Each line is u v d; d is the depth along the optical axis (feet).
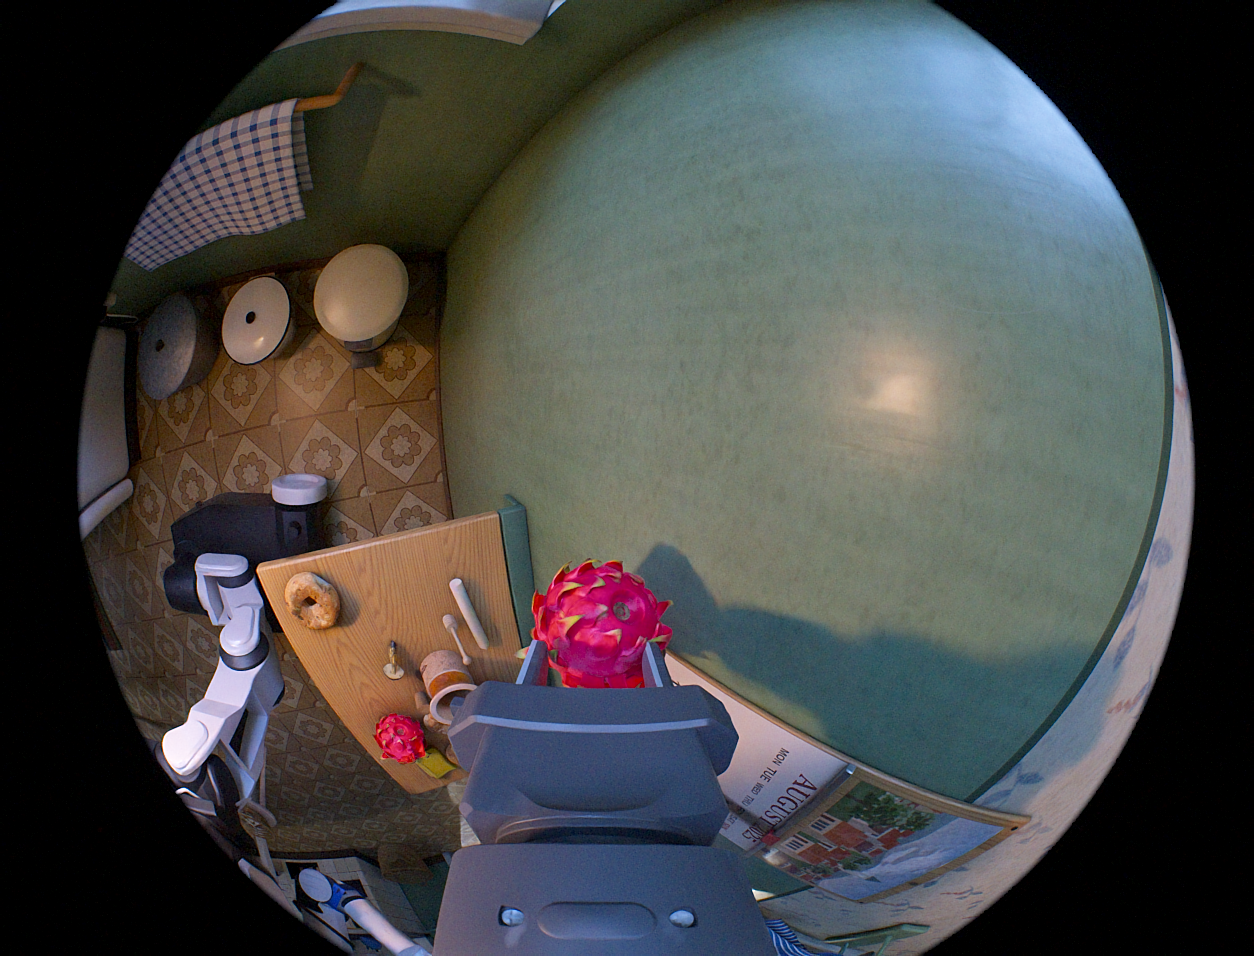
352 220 1.531
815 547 0.631
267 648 1.139
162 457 0.992
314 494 2.304
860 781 0.508
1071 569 0.211
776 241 0.558
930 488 0.441
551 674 2.069
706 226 0.668
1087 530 0.187
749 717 0.787
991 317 0.296
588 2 0.296
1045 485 0.264
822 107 0.350
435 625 1.493
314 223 1.300
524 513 1.736
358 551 1.176
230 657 0.812
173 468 1.156
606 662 0.623
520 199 1.352
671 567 0.972
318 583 1.004
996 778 0.219
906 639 0.482
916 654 0.463
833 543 0.600
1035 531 0.282
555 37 0.476
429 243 2.450
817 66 0.287
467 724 0.315
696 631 0.935
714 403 0.767
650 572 1.049
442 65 0.473
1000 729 0.267
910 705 0.459
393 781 3.516
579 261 1.057
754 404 0.690
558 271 1.166
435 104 0.719
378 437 3.101
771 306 0.609
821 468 0.600
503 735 0.304
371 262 1.736
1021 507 0.305
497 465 2.000
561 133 1.009
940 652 0.422
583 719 0.344
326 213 1.261
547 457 1.447
